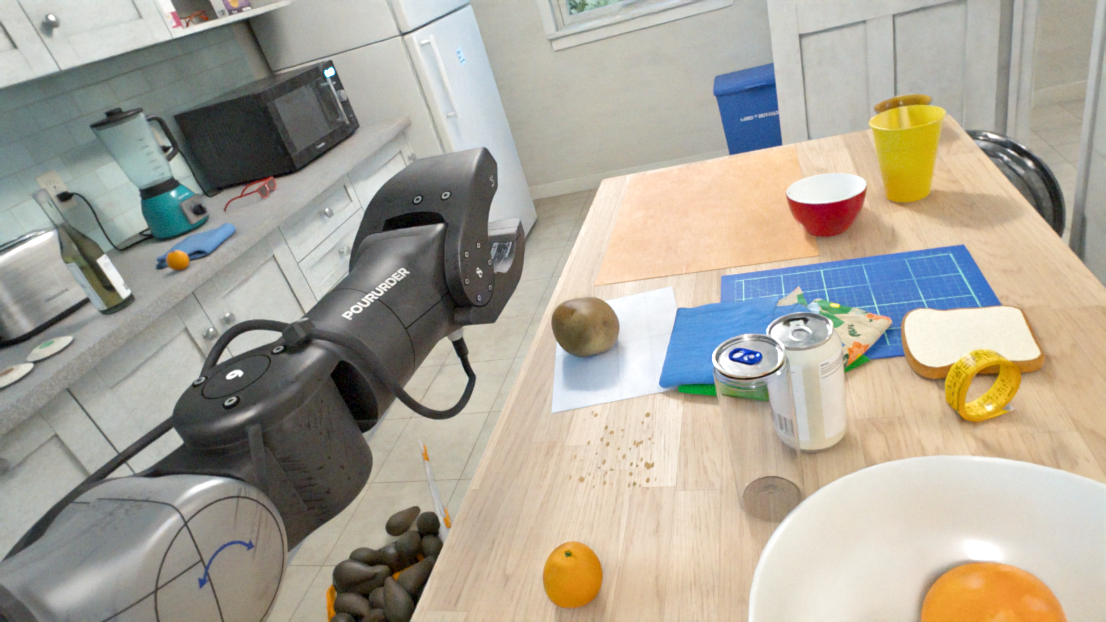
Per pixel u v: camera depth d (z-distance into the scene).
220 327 1.797
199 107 2.333
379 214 0.431
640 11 3.496
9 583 0.199
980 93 2.599
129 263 1.930
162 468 0.278
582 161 4.047
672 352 0.786
